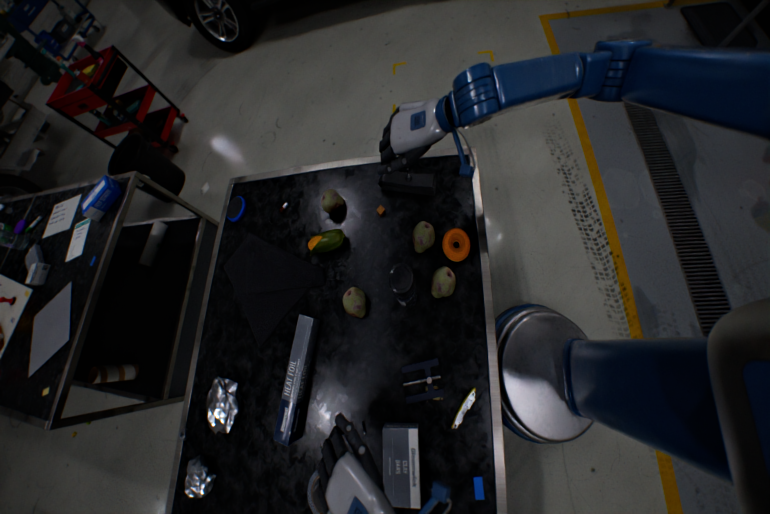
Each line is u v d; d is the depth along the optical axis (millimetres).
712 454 436
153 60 3364
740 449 267
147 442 1589
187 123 2623
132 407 1158
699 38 1649
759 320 262
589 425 941
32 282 1085
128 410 1138
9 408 929
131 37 3886
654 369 584
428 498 568
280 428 636
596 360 818
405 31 2306
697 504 956
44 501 1606
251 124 2350
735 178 1321
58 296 1063
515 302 1404
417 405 639
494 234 1549
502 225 1555
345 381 694
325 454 451
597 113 1648
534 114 1748
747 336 269
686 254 1266
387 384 670
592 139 1598
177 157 2473
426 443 607
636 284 1284
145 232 1779
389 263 773
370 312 740
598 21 1899
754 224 1228
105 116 2223
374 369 689
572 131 1647
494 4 2195
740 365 272
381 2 2541
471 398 613
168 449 1545
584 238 1422
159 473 1505
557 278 1391
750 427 256
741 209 1266
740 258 1197
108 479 1561
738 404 271
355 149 1970
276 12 2947
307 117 2201
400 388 660
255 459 673
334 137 2056
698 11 1728
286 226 893
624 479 1047
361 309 702
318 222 869
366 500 363
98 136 2224
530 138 1696
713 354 311
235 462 681
